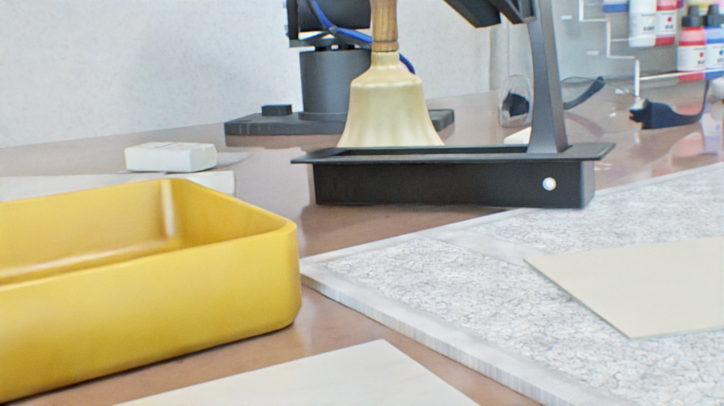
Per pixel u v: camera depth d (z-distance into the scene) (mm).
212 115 789
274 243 236
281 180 480
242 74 797
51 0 700
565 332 223
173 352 226
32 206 306
